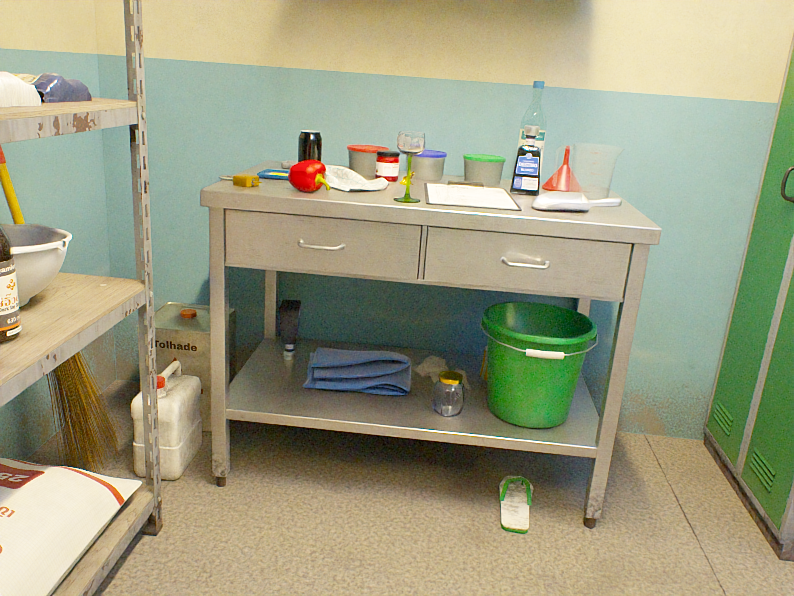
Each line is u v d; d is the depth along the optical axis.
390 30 2.070
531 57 2.058
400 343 2.366
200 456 2.064
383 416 1.868
